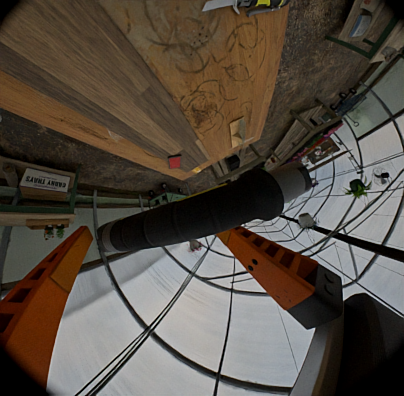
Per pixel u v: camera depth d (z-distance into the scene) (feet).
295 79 2.716
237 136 1.491
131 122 0.750
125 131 0.797
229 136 1.568
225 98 0.888
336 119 3.236
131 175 5.575
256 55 0.494
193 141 1.366
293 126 5.665
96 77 0.320
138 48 0.304
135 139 0.938
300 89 3.278
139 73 0.439
